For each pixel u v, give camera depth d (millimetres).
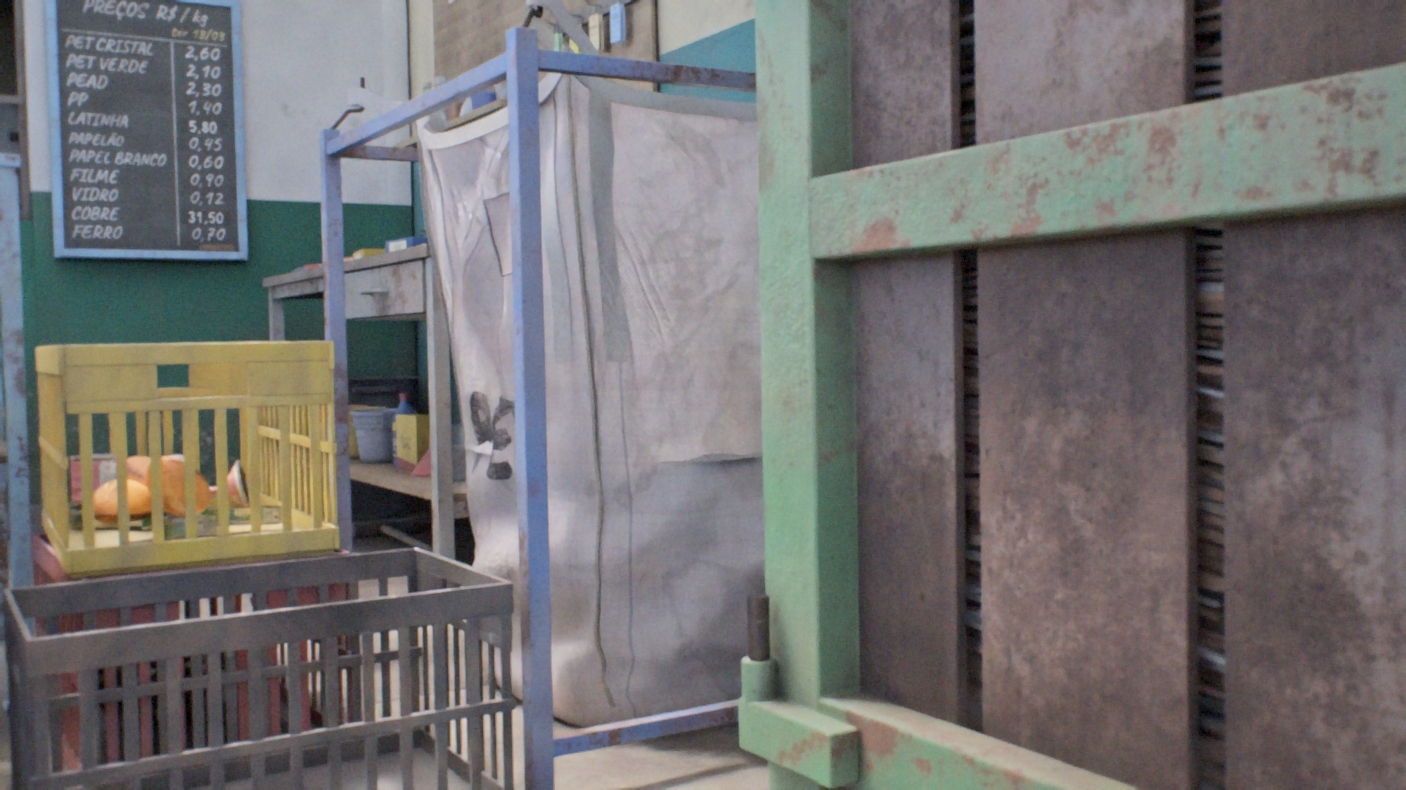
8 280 2269
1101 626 1005
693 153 2062
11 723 1673
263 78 4769
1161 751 961
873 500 1235
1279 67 860
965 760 1069
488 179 2108
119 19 4504
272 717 1896
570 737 1777
